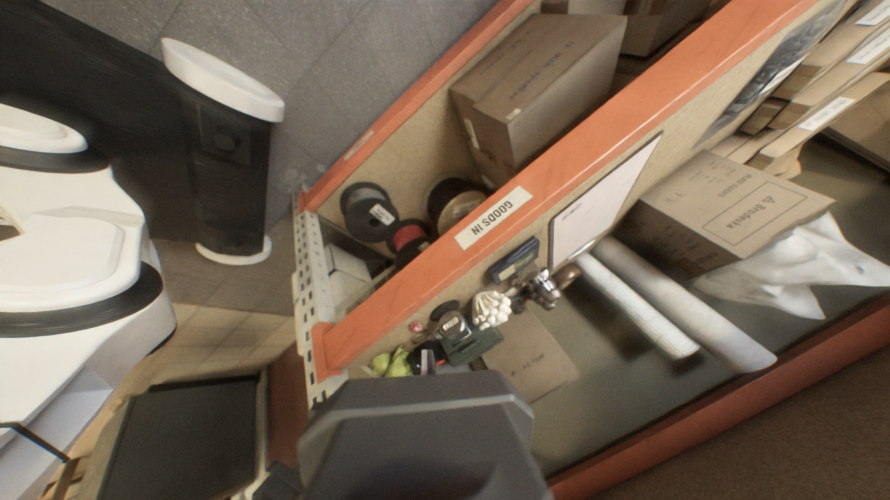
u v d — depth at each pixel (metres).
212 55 0.440
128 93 0.345
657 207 0.465
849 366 0.408
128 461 0.877
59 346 0.192
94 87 0.324
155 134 0.395
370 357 0.407
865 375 0.374
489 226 0.301
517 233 0.308
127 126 0.370
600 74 0.445
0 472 0.170
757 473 0.347
